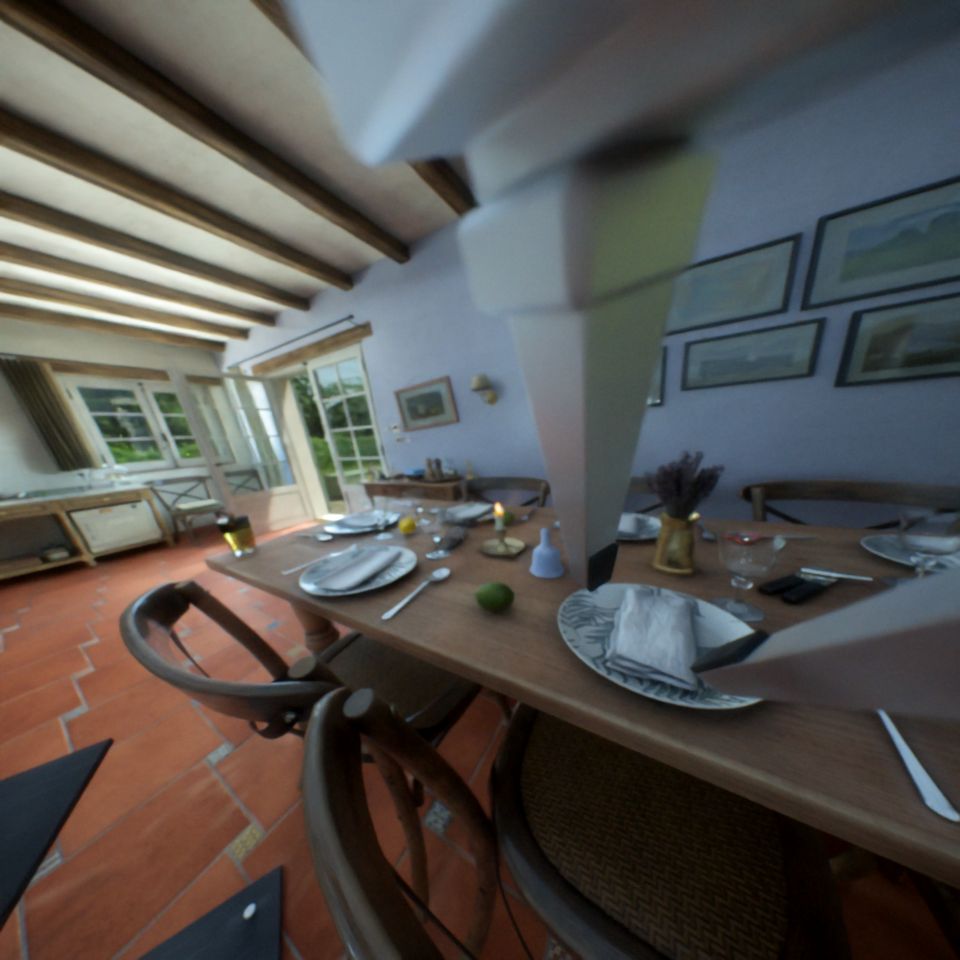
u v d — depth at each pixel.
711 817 0.418
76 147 1.149
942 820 0.230
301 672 0.329
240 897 0.604
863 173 1.009
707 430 1.449
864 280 1.076
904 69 0.915
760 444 1.369
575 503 0.062
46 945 0.567
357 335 2.328
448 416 2.157
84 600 1.976
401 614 0.552
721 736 0.301
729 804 0.432
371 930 0.140
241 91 1.023
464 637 0.477
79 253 1.758
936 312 1.018
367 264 2.064
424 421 2.280
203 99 1.038
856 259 1.069
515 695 0.392
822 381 1.211
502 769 0.497
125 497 2.671
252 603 1.785
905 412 1.133
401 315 2.079
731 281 1.239
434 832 0.691
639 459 1.639
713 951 0.314
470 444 2.151
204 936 0.558
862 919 0.533
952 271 0.984
